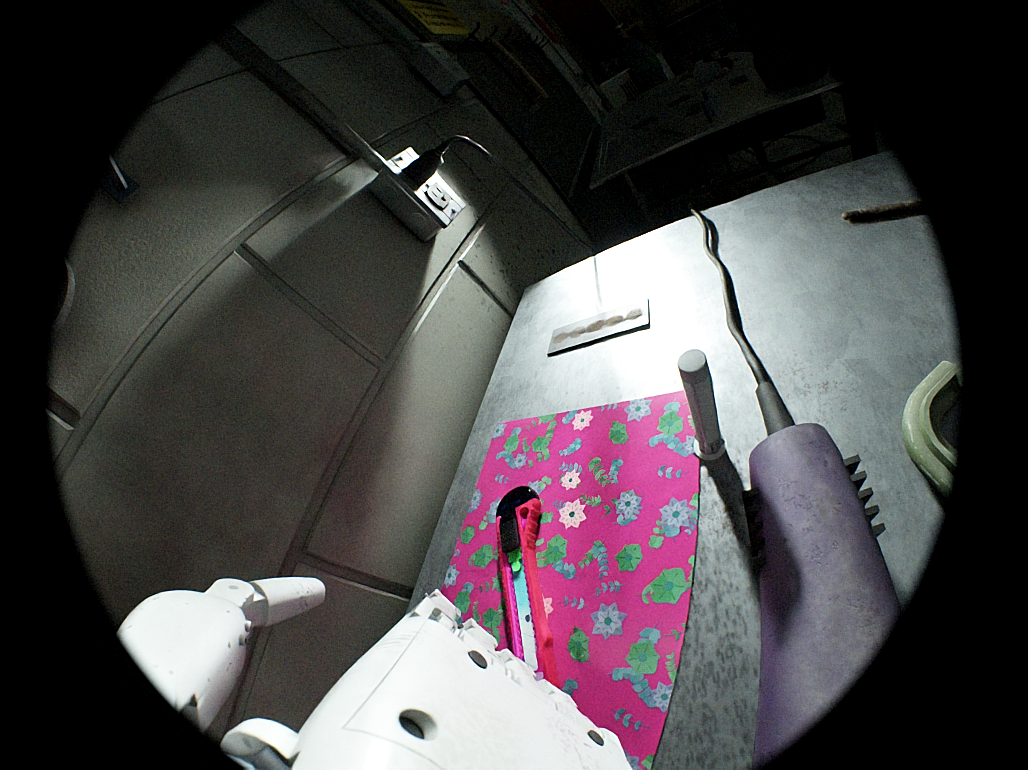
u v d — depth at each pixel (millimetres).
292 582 79
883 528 67
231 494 192
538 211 639
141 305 154
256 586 68
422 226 363
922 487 77
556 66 1310
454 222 439
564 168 795
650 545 173
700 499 169
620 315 314
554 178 719
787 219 224
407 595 286
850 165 186
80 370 114
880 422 108
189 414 179
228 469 195
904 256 123
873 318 132
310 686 185
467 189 476
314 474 248
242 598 57
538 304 451
